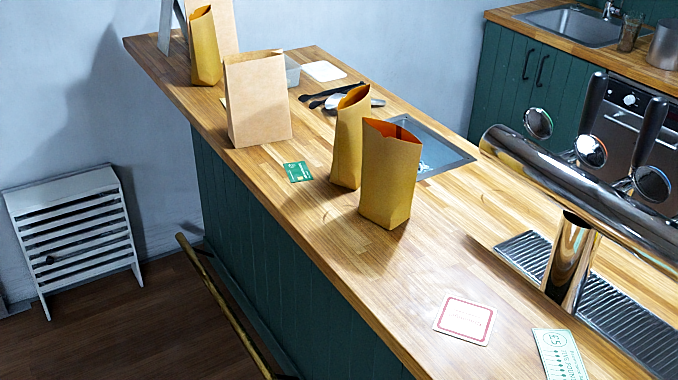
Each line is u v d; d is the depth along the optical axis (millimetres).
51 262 2254
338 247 1176
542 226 1514
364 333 1550
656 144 2409
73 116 2236
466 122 3507
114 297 2538
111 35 2167
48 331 2374
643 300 1303
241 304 2472
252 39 2478
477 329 1005
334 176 1336
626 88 2445
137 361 2264
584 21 2958
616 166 2599
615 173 2614
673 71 2380
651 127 1009
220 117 1615
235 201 2171
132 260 2496
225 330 2402
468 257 1161
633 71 2384
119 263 2468
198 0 1799
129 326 2407
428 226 1240
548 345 978
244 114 1440
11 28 1978
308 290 1804
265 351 2319
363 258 1151
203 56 1714
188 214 2744
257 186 1346
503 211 1563
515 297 1073
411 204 1194
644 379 931
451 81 3272
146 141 2451
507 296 1075
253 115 1452
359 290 1078
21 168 2224
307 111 1658
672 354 1174
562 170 1046
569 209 1033
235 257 2389
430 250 1176
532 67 2833
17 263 2409
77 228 2283
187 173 2629
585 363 954
